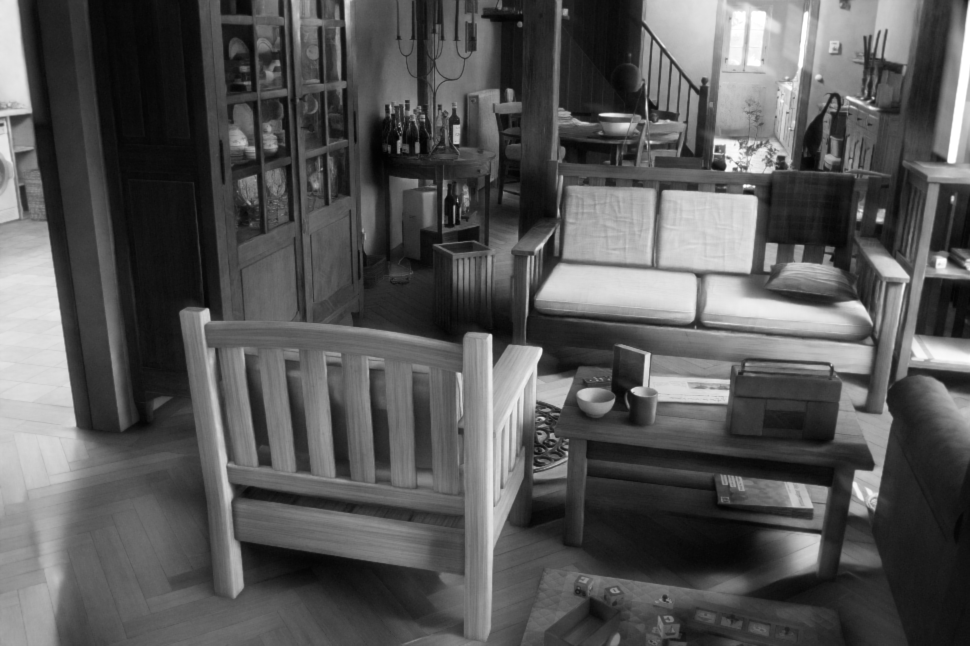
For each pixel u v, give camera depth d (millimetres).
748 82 14292
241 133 3734
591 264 4478
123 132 3211
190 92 3107
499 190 8286
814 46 9573
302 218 3919
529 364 2616
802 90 9739
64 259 3307
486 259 4684
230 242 3343
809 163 4912
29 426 3555
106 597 2488
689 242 4348
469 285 4674
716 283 4197
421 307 5181
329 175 4201
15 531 2806
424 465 2307
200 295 3345
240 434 2337
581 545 2788
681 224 4357
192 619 2403
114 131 3210
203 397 2286
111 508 2955
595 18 9123
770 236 4369
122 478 3156
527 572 2644
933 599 1972
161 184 3239
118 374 3467
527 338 4072
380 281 5676
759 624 2401
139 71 3128
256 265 3571
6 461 3262
